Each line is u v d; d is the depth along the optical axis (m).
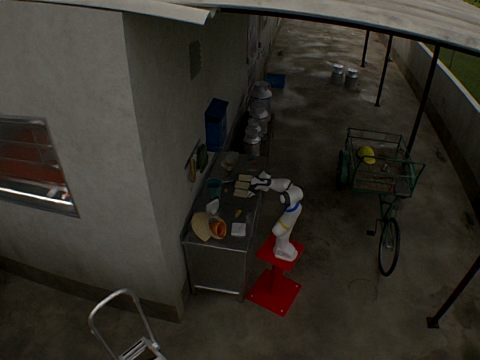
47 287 3.345
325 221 4.304
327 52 9.822
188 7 1.438
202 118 3.125
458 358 2.731
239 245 2.873
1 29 1.545
